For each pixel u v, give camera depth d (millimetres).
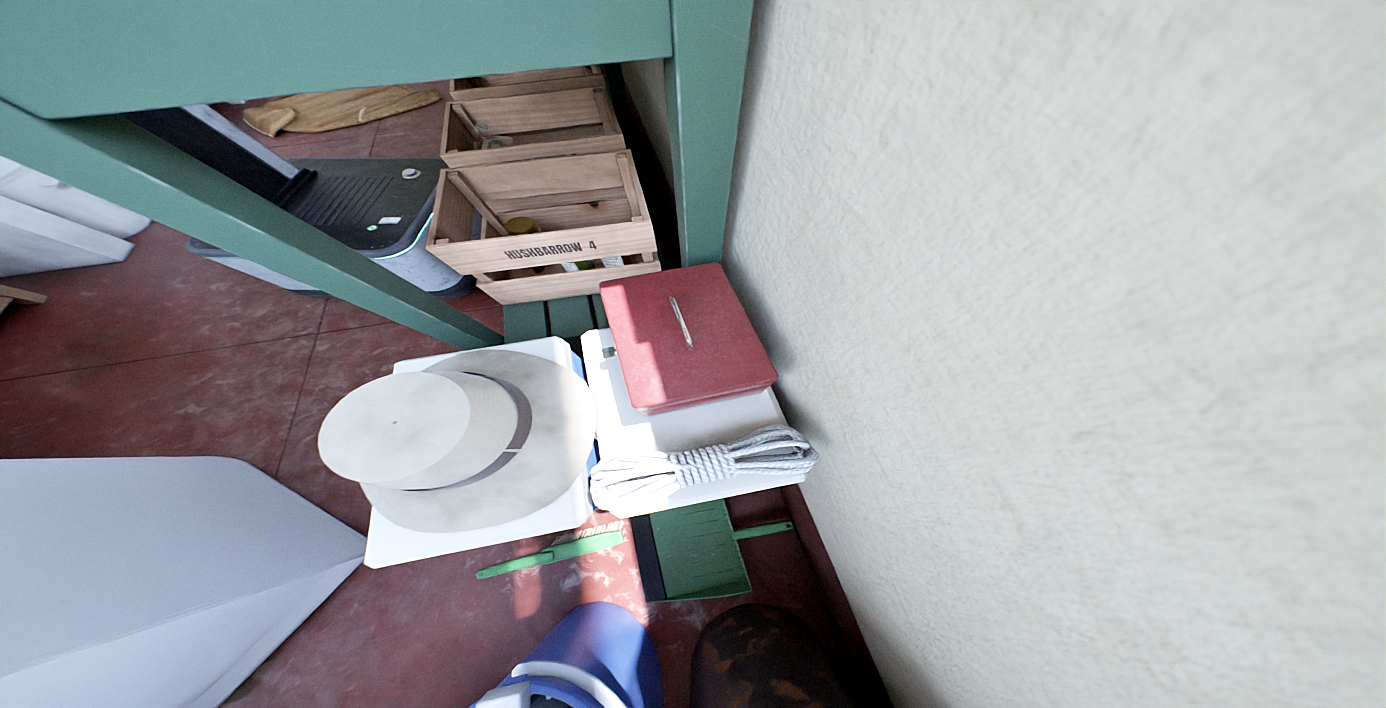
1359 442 71
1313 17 63
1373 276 65
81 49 176
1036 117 108
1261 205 74
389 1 180
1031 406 137
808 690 372
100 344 865
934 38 131
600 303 712
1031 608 166
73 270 995
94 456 723
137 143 238
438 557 622
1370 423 70
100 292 951
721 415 410
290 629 530
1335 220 67
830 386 313
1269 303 77
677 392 334
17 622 312
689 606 581
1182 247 87
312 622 578
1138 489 111
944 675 267
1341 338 70
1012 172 119
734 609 566
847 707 364
